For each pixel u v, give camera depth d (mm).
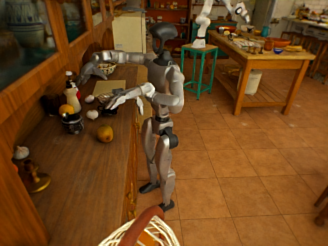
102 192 696
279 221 1583
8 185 419
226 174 1980
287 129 2665
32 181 702
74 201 664
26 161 678
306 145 2391
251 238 1468
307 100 3412
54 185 716
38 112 1044
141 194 1763
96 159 830
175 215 1606
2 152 386
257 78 2937
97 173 767
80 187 711
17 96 402
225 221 1573
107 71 1564
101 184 724
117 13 1998
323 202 1738
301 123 2797
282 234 1498
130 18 1868
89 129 1006
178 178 1924
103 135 874
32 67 483
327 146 2385
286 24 5458
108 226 597
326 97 3531
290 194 1800
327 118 2928
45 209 638
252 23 6258
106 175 760
